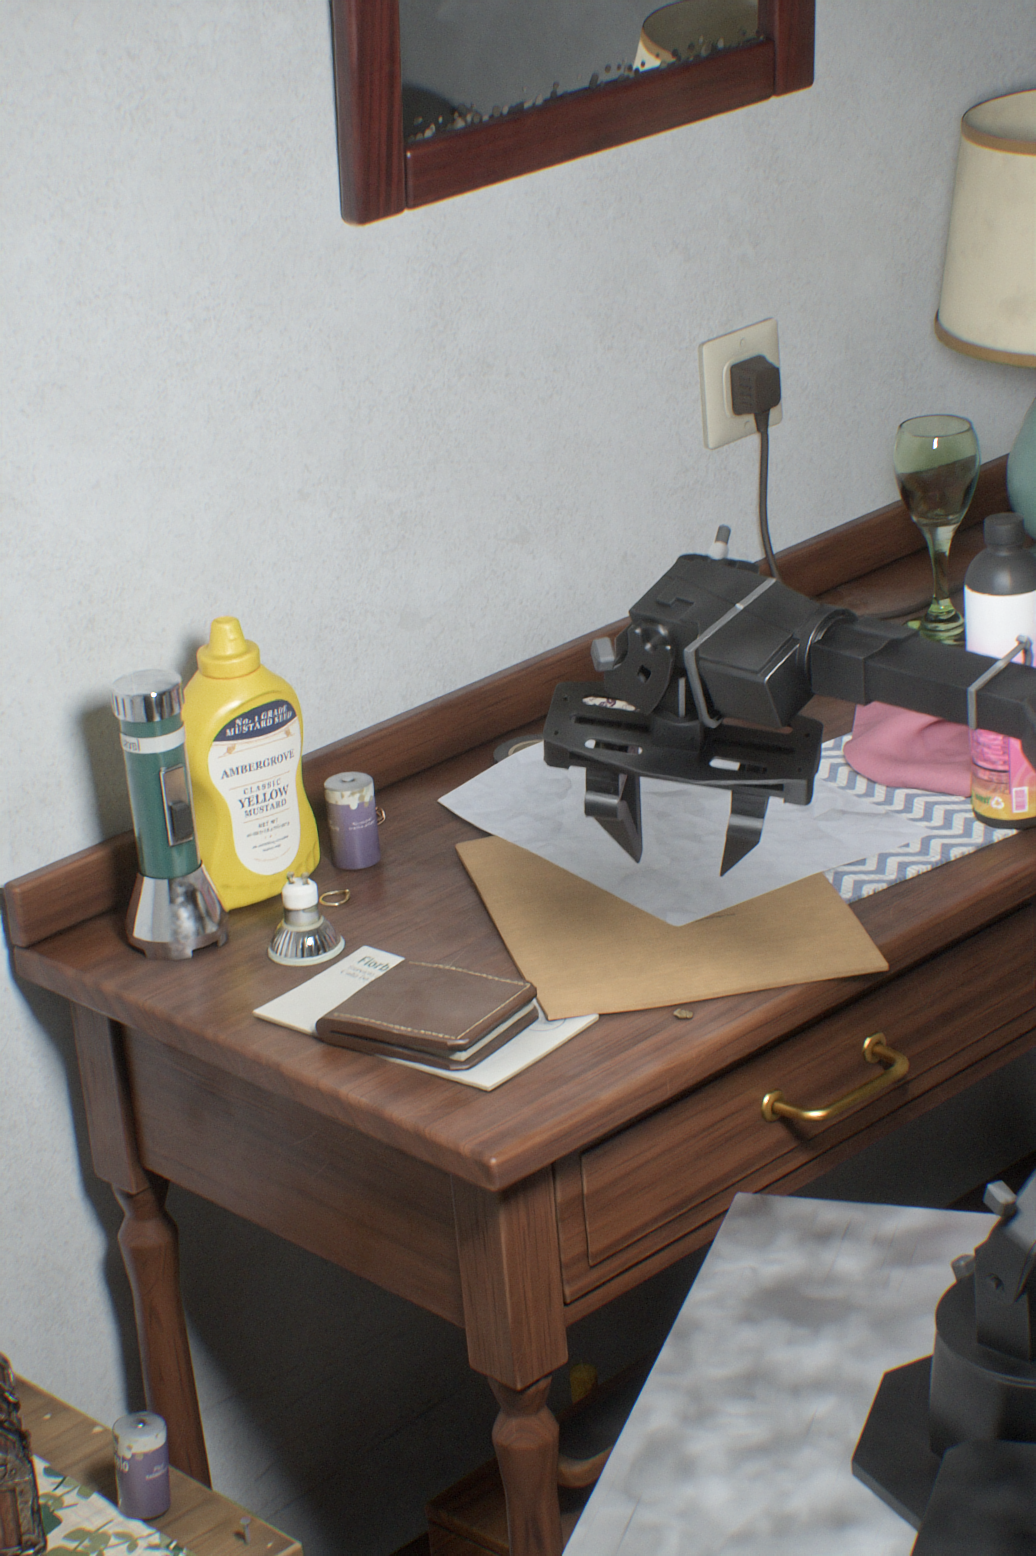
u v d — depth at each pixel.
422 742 2.490
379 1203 2.135
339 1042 2.116
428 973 2.153
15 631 2.249
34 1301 2.396
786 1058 2.182
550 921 2.242
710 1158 2.152
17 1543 2.165
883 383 2.796
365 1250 2.164
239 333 2.321
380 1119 2.045
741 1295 2.013
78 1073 2.375
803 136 2.661
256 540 2.374
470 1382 2.733
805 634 1.750
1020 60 2.821
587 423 2.571
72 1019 2.360
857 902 2.246
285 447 2.372
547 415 2.540
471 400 2.483
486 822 2.397
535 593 2.575
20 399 2.209
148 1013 2.194
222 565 2.358
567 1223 2.076
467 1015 2.091
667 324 2.605
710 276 2.626
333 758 2.433
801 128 2.657
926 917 2.218
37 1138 2.363
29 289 2.193
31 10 2.145
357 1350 2.634
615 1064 2.071
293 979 2.210
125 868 2.324
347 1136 2.137
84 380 2.240
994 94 2.808
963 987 2.295
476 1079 2.060
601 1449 2.417
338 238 2.361
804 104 2.653
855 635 1.744
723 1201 2.176
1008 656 1.697
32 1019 2.336
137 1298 2.389
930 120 2.760
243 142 2.285
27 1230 2.376
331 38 2.316
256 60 2.276
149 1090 2.289
